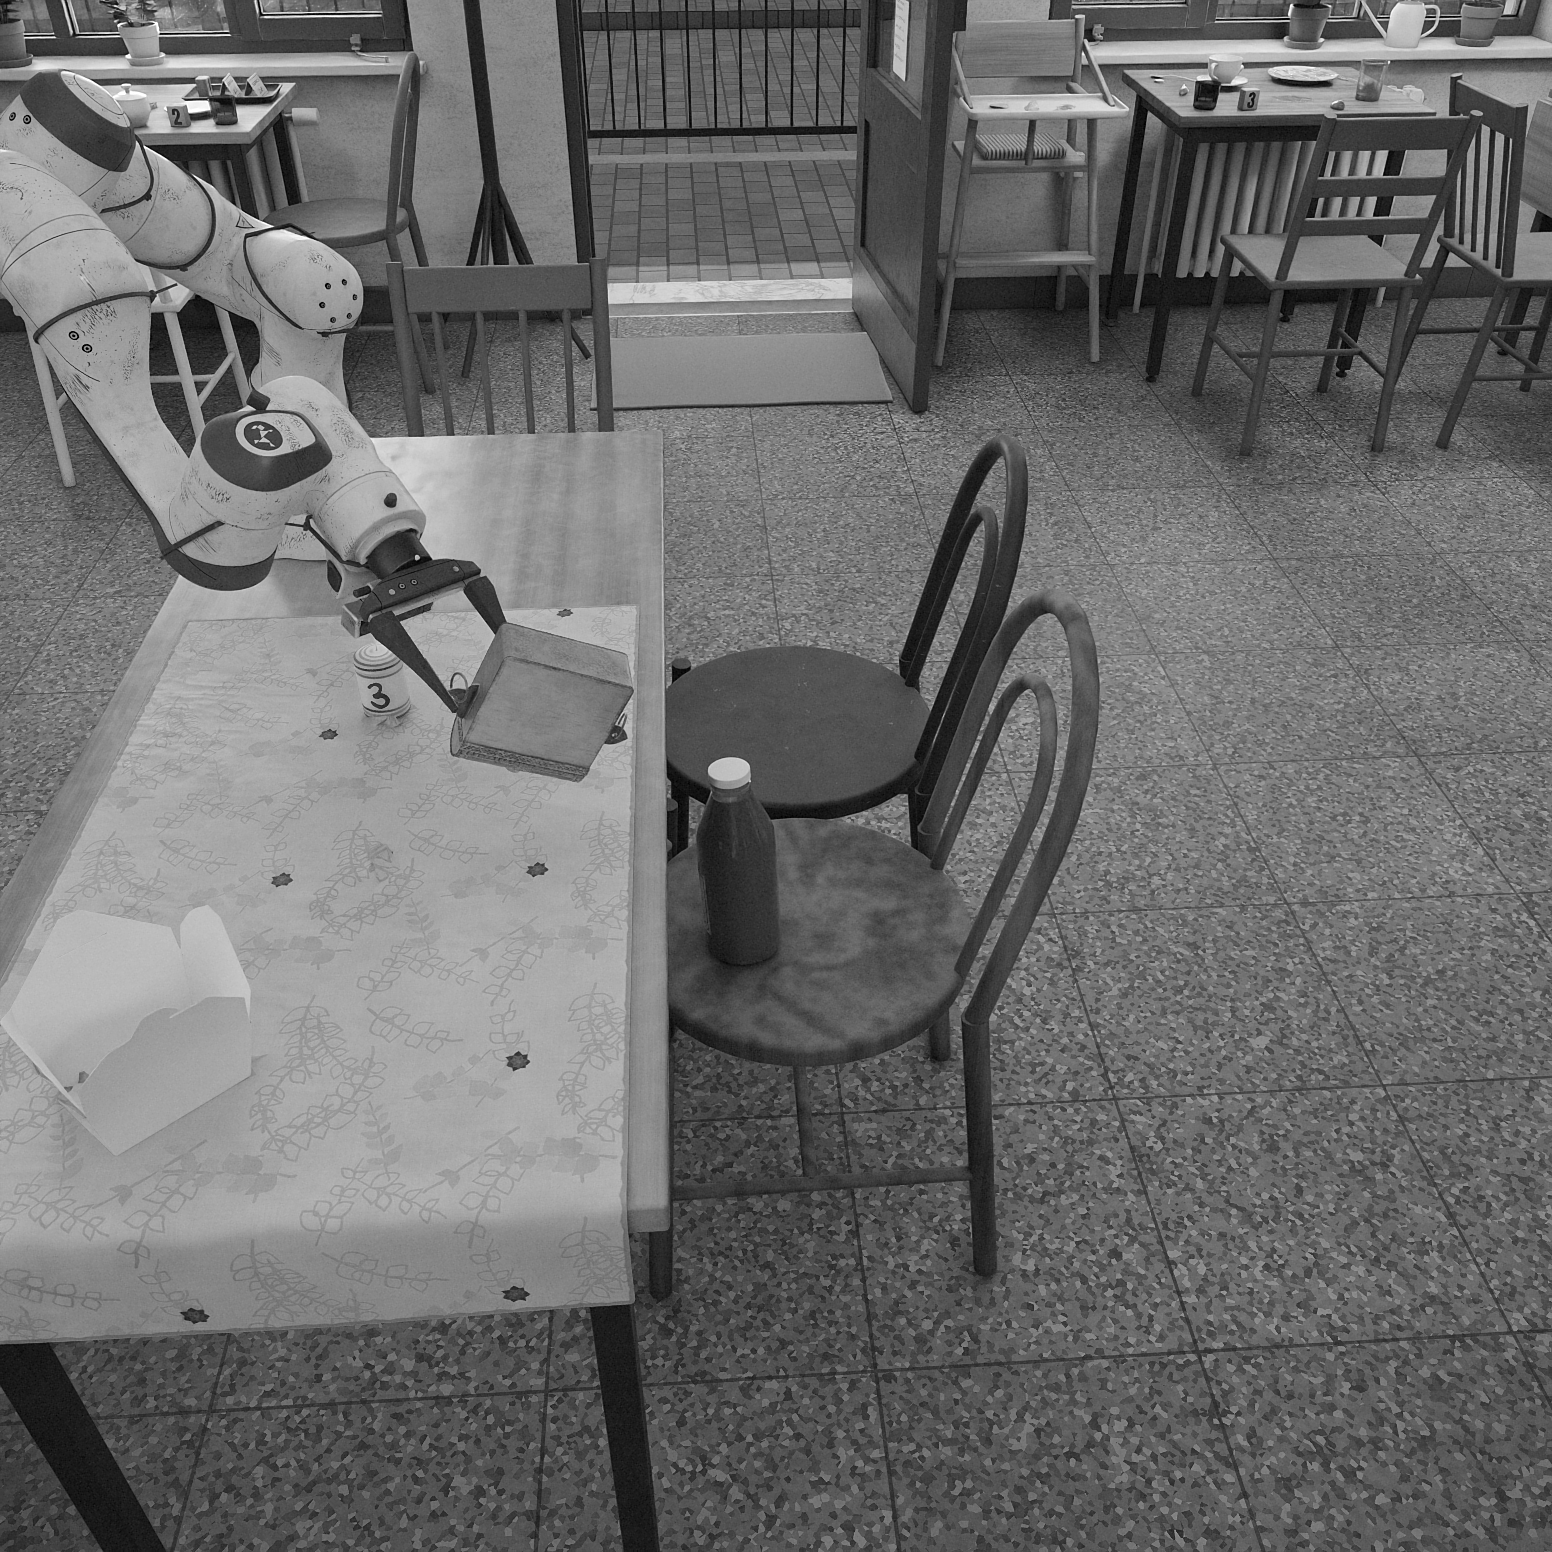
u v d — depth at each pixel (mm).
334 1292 1050
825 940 1679
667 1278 1783
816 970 1639
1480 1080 2090
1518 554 3386
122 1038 1132
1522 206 4684
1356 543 3432
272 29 4250
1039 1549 1559
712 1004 1595
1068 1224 1893
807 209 5727
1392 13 4326
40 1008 1077
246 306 1624
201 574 1287
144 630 3118
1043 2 4228
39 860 1335
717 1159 1979
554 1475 1625
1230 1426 1670
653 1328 1772
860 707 2069
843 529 3495
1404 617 3153
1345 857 2496
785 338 4540
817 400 4133
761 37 9317
